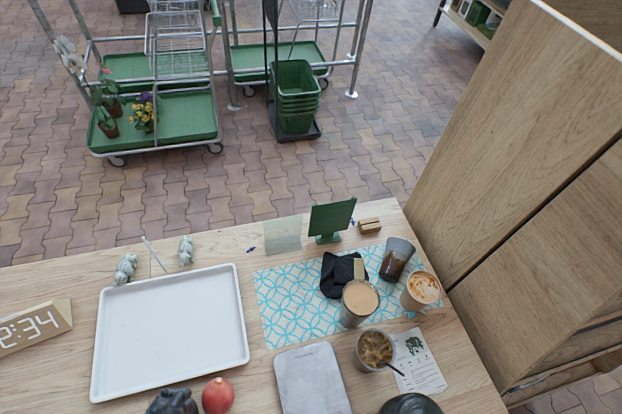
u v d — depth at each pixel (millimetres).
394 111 2898
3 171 2202
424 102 3013
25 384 708
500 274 762
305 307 855
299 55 2975
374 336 713
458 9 3717
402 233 1016
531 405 1571
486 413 736
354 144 2602
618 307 741
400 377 767
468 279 879
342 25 3117
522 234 682
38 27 3347
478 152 764
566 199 577
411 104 2980
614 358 1174
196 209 2126
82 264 883
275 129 2570
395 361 788
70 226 1986
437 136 2734
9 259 1832
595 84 501
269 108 2722
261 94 2913
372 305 727
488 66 693
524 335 722
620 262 509
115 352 756
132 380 724
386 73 3265
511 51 633
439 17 3897
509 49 636
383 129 2739
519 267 705
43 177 2195
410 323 849
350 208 890
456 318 865
